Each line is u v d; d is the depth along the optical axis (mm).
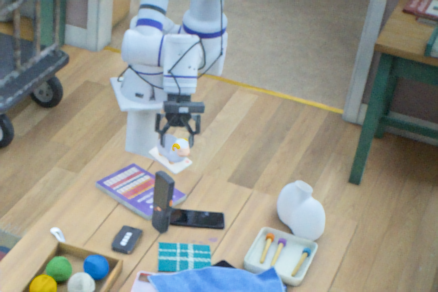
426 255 3859
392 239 3935
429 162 4446
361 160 4169
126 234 2620
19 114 4593
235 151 4426
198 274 2513
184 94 2725
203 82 4964
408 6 4088
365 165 4219
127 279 2489
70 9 5110
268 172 4297
